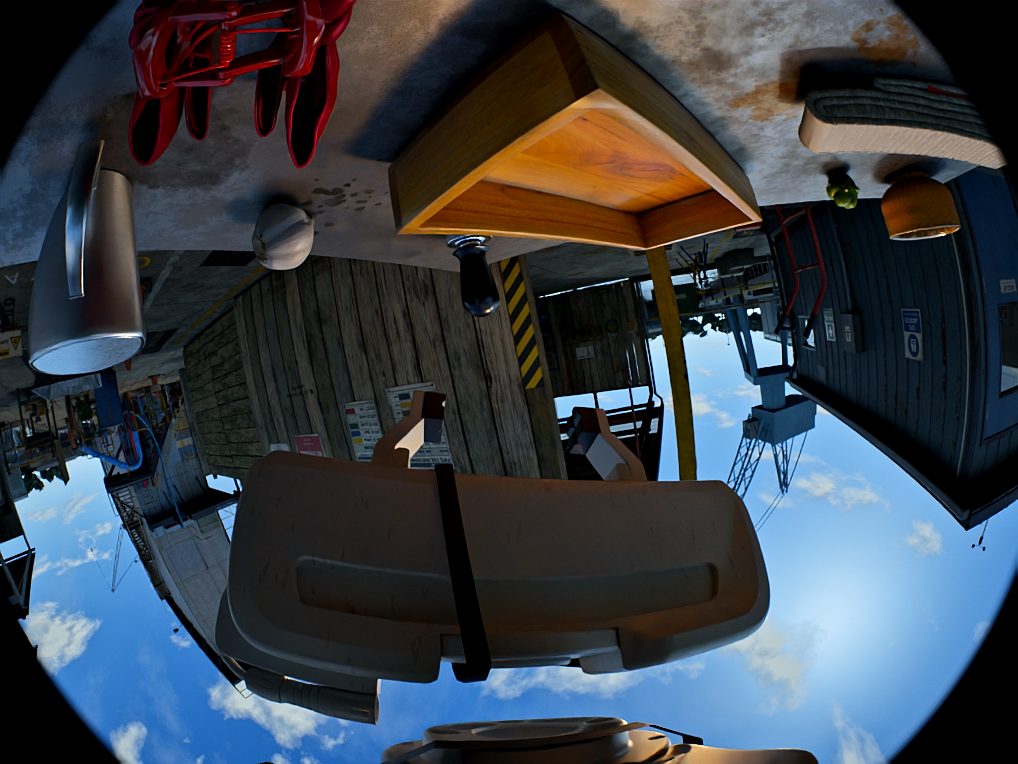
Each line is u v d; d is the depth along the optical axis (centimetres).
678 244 476.9
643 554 11.3
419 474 12.3
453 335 185.6
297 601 8.2
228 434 347.9
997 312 62.9
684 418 176.7
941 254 100.0
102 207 8.0
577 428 16.8
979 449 80.6
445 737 6.6
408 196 19.1
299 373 245.7
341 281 212.8
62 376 100.0
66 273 6.6
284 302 242.2
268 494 10.3
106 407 305.3
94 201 7.4
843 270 255.5
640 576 11.0
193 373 378.7
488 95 12.9
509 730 8.6
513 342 173.0
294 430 261.5
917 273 135.3
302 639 7.4
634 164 24.2
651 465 502.4
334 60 7.6
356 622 8.3
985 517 58.8
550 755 5.4
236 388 317.8
